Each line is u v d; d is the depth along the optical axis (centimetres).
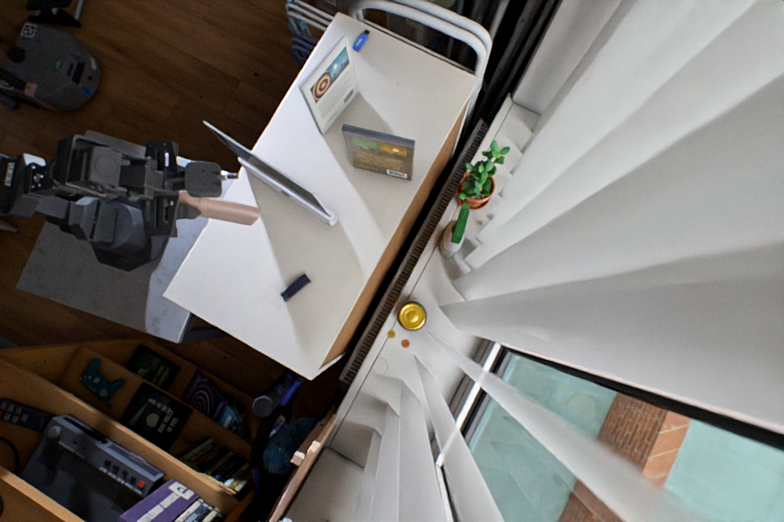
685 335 19.0
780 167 17.8
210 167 58.6
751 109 17.2
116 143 113.9
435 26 99.0
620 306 22.5
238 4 202.7
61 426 99.1
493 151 104.1
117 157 52.4
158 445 131.7
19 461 103.7
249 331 87.4
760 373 16.4
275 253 89.8
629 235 30.5
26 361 119.0
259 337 87.2
